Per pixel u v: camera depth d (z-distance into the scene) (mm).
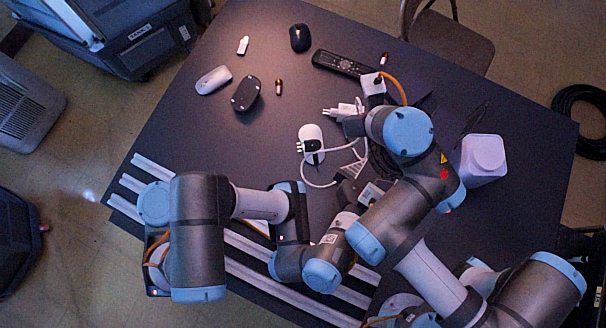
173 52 1713
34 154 1714
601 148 1674
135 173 894
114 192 879
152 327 1476
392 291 778
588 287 957
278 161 906
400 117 425
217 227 452
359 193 653
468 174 763
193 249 423
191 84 971
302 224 611
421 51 1007
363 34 1022
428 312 593
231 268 799
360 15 1967
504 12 1998
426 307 611
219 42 1012
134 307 1500
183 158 907
